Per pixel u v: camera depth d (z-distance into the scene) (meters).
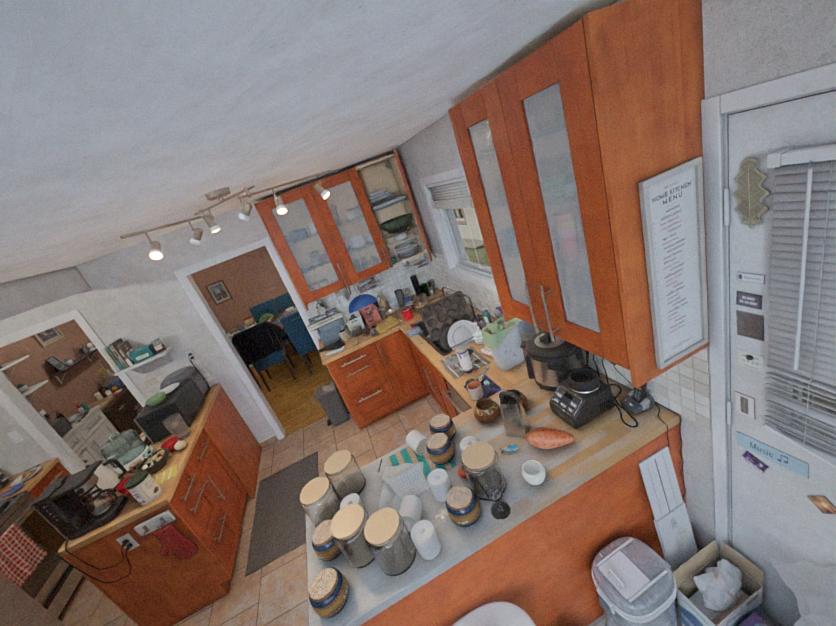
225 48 0.487
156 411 2.749
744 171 0.895
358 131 1.566
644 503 1.535
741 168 0.907
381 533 1.215
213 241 3.233
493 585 1.354
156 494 2.147
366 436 3.456
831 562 1.127
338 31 0.561
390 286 3.874
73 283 2.843
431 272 3.879
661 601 1.277
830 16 0.676
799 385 0.959
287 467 3.425
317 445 3.592
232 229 3.257
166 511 2.126
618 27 0.788
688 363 1.298
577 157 0.948
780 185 0.825
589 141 0.892
